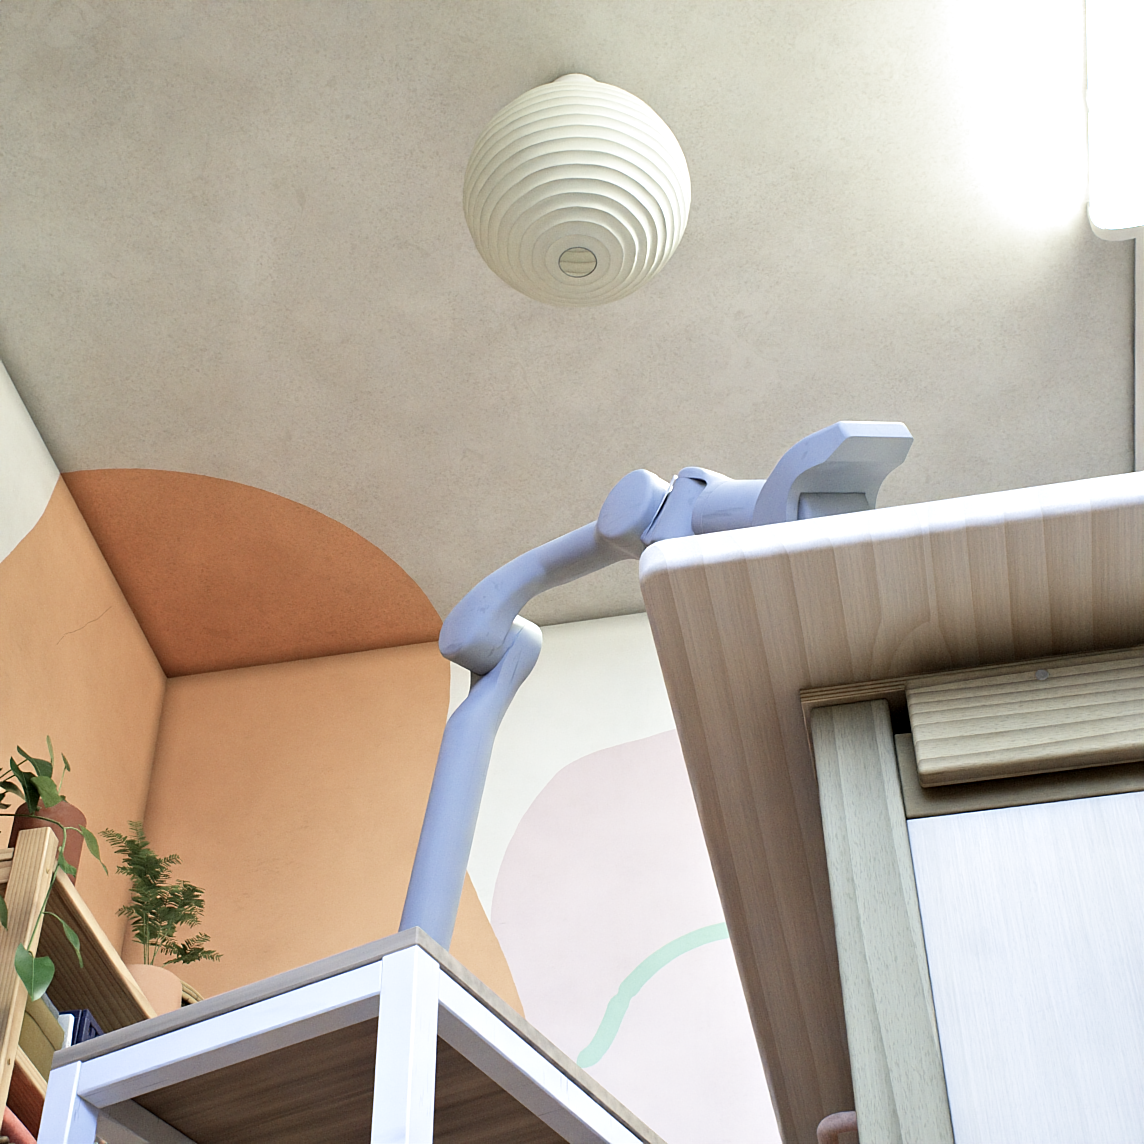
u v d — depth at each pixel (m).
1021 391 3.834
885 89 3.358
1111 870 1.076
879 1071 1.019
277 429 3.894
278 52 3.303
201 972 3.868
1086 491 1.093
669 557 1.121
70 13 3.250
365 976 1.417
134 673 4.222
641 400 3.845
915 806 1.125
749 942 1.381
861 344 3.749
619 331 3.725
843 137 3.425
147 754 4.230
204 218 3.539
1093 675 1.136
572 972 3.705
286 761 4.185
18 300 3.667
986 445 3.932
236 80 3.340
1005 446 3.934
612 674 4.171
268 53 3.304
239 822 4.100
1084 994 1.030
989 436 3.916
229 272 3.623
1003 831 1.105
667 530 1.638
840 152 3.447
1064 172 3.478
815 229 3.562
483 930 3.806
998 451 3.944
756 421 3.885
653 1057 3.555
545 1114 1.523
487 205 3.084
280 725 4.256
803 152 3.446
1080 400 3.850
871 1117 1.003
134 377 3.799
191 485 3.999
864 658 1.172
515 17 3.259
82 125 3.401
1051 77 3.343
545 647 4.258
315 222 3.546
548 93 3.082
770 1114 3.437
